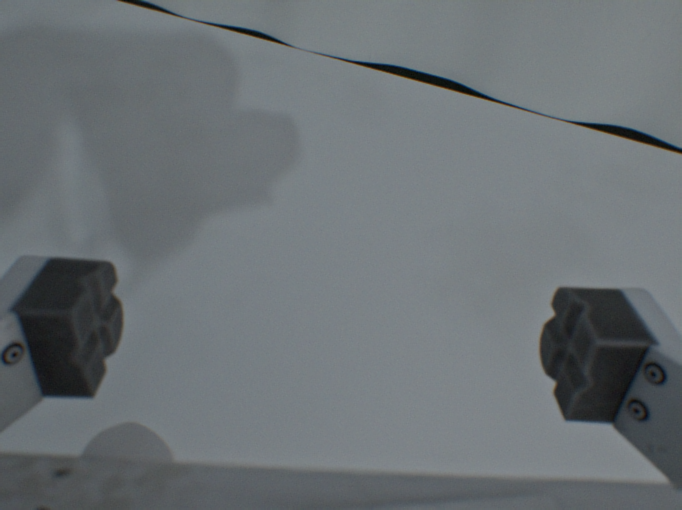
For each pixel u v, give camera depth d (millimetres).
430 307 495
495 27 620
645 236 559
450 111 658
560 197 585
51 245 511
